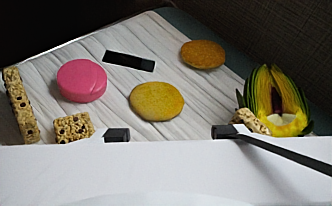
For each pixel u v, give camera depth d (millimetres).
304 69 499
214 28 595
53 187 59
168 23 492
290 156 56
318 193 52
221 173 62
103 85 362
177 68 428
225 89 419
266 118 341
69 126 316
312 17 448
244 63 468
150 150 76
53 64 389
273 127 342
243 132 118
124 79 397
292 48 496
